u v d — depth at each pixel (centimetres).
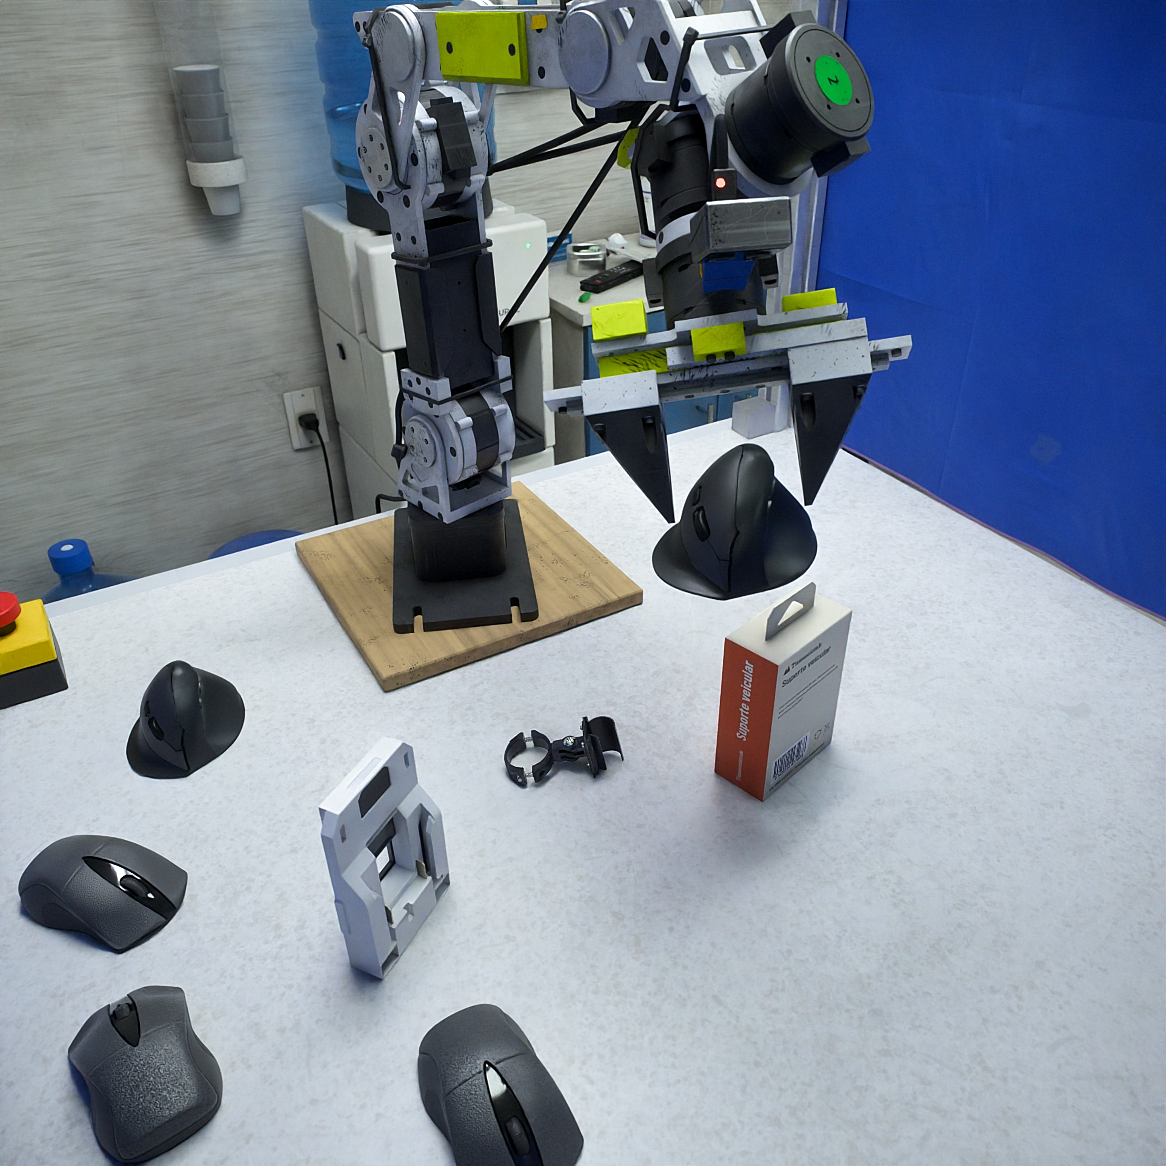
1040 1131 52.6
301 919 64.6
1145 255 81.9
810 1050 56.6
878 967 60.9
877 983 60.0
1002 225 92.4
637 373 55.5
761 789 71.8
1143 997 59.0
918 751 76.5
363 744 78.3
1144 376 84.7
